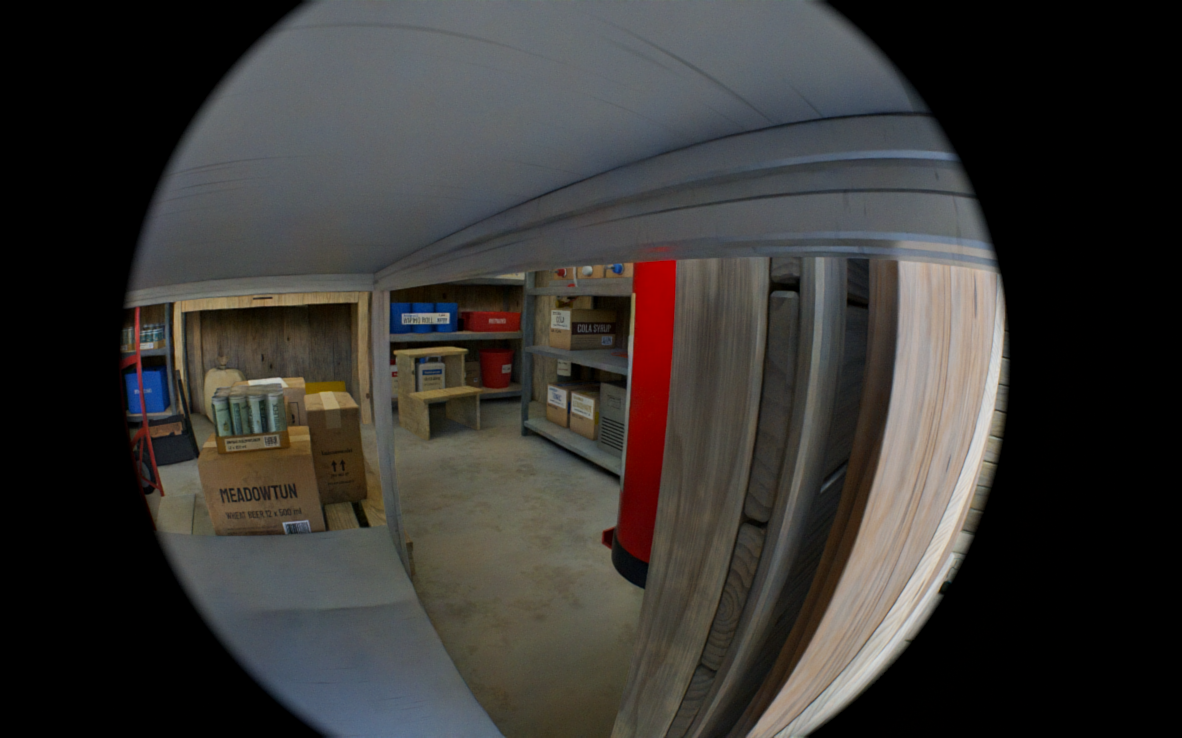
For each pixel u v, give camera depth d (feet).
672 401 0.776
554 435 6.796
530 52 0.236
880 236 0.243
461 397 8.108
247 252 1.069
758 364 0.620
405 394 7.436
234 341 7.322
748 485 0.642
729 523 0.663
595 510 4.851
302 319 8.289
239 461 2.391
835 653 0.616
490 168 0.522
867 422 0.480
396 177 0.536
